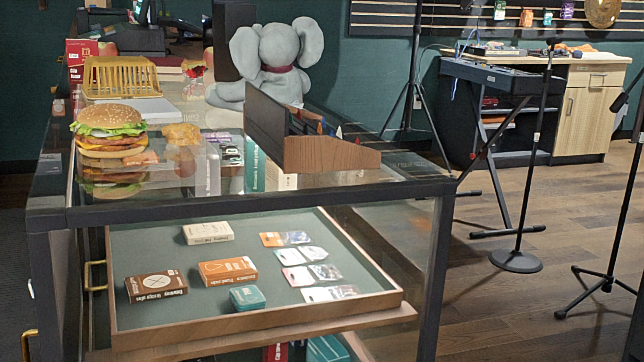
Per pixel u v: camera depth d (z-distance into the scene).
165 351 0.865
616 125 5.175
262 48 1.170
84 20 2.287
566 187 3.968
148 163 1.680
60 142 1.010
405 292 2.488
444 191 0.908
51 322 0.754
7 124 3.579
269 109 0.932
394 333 2.189
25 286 2.378
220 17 1.537
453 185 0.910
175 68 1.719
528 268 2.724
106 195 2.024
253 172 1.510
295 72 1.228
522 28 4.648
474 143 4.117
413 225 3.196
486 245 2.993
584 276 2.720
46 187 0.799
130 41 1.980
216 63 1.618
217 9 1.551
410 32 4.302
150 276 1.029
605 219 3.432
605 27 4.833
